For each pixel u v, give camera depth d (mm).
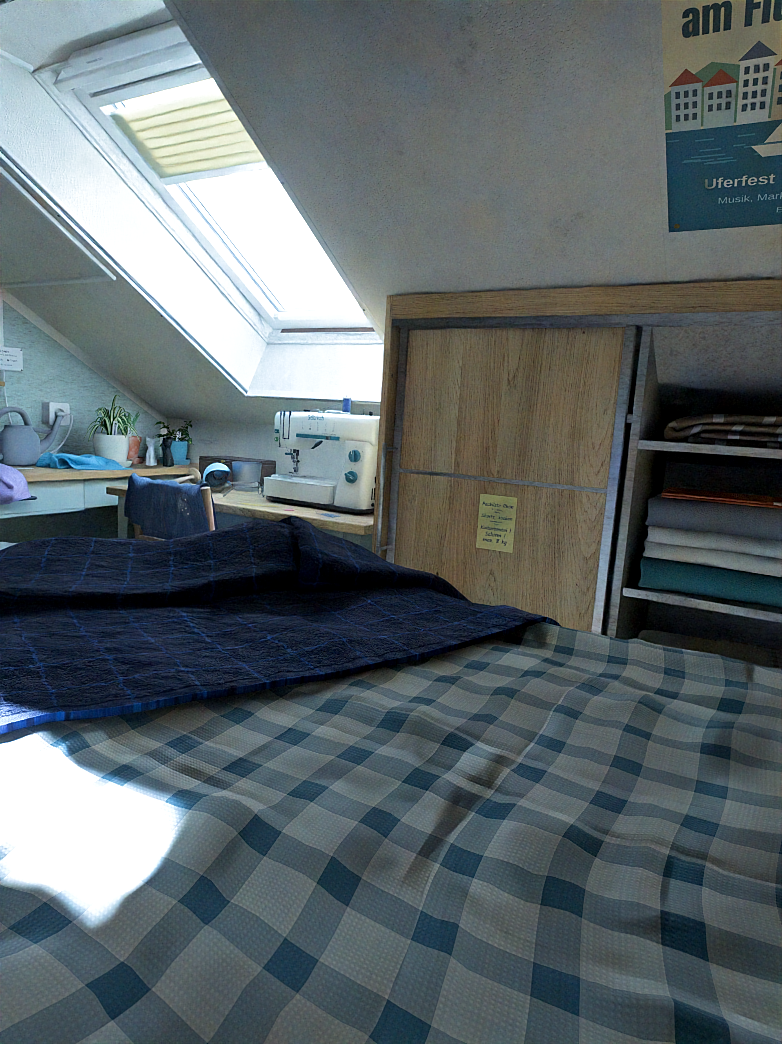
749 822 257
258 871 212
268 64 1169
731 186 1113
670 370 1562
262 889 204
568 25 963
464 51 1043
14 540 2423
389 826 240
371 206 1408
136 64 1527
